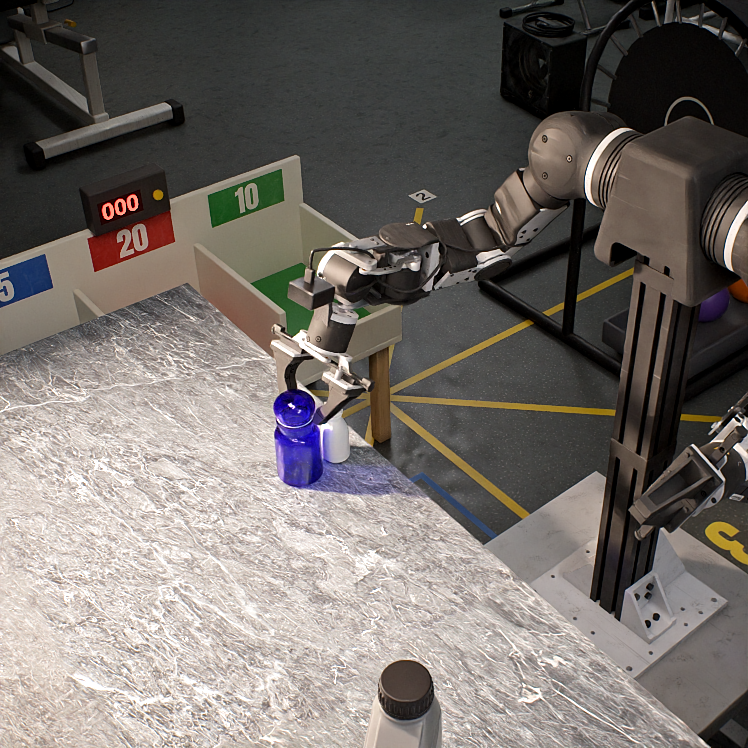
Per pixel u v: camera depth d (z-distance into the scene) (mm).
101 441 1580
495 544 1778
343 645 1277
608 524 1567
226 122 4201
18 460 1553
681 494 1016
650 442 1415
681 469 1035
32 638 1299
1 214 3683
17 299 2301
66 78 4601
